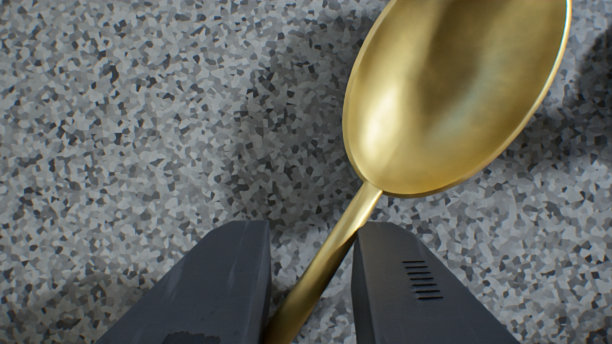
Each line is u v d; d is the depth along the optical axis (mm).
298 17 126
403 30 115
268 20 126
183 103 126
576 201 121
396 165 113
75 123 126
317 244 123
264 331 96
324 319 122
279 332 95
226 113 125
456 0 117
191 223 124
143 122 126
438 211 122
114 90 127
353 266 107
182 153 125
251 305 76
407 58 119
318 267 96
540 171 122
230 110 125
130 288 124
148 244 124
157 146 125
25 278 125
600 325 120
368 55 109
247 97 125
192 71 126
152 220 124
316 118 124
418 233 122
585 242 121
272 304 122
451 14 119
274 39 126
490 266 121
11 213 126
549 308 120
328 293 122
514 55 114
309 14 126
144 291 123
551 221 121
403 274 85
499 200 122
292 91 125
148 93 126
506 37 116
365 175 106
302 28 126
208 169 125
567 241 121
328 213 123
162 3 127
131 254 124
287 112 125
